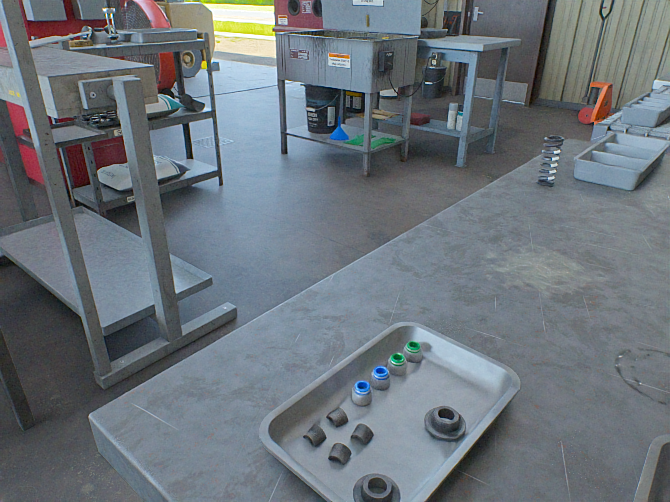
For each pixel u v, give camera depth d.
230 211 3.090
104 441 0.405
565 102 5.967
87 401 1.656
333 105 3.960
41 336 1.962
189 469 0.367
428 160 4.075
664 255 0.678
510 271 0.634
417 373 0.458
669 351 0.495
